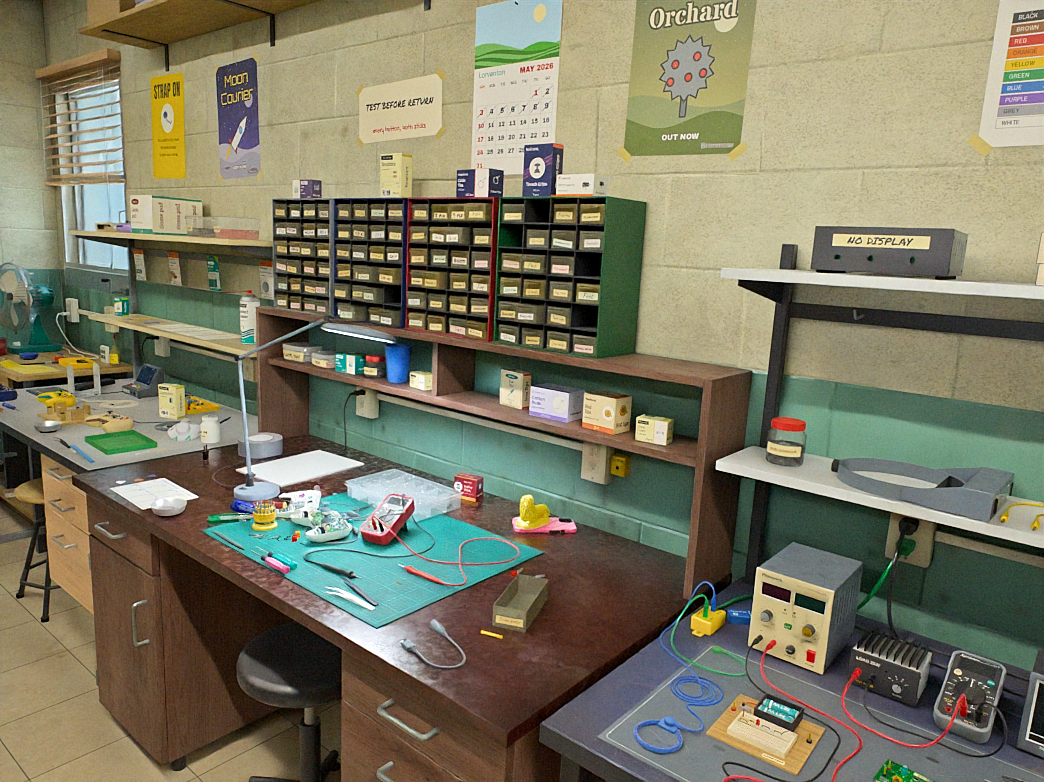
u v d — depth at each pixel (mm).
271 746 2113
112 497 1899
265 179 2621
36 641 2587
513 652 1264
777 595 1268
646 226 1674
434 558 1619
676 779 974
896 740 1070
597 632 1344
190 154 2935
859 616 1455
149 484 2005
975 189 1263
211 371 3024
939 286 1080
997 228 1250
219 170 2810
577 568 1611
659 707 1127
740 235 1536
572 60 1750
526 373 1842
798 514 1524
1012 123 1218
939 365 1328
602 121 1716
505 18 1857
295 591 1443
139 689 1979
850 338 1420
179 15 2541
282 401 2506
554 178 1683
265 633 1834
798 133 1439
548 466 1937
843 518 1467
